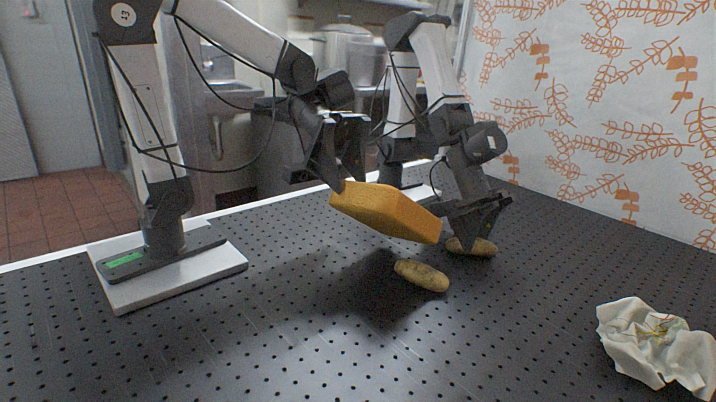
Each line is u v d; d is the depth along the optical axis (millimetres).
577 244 839
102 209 2434
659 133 873
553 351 541
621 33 881
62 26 2641
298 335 531
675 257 820
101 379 445
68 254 667
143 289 569
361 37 2141
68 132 2884
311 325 551
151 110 539
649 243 870
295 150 1977
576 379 498
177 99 1328
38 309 538
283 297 602
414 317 583
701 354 489
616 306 572
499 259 757
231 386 449
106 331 512
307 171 683
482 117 1192
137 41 491
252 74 2294
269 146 2162
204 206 1544
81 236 2132
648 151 896
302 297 606
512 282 688
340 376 474
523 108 1090
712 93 792
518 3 1032
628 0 857
